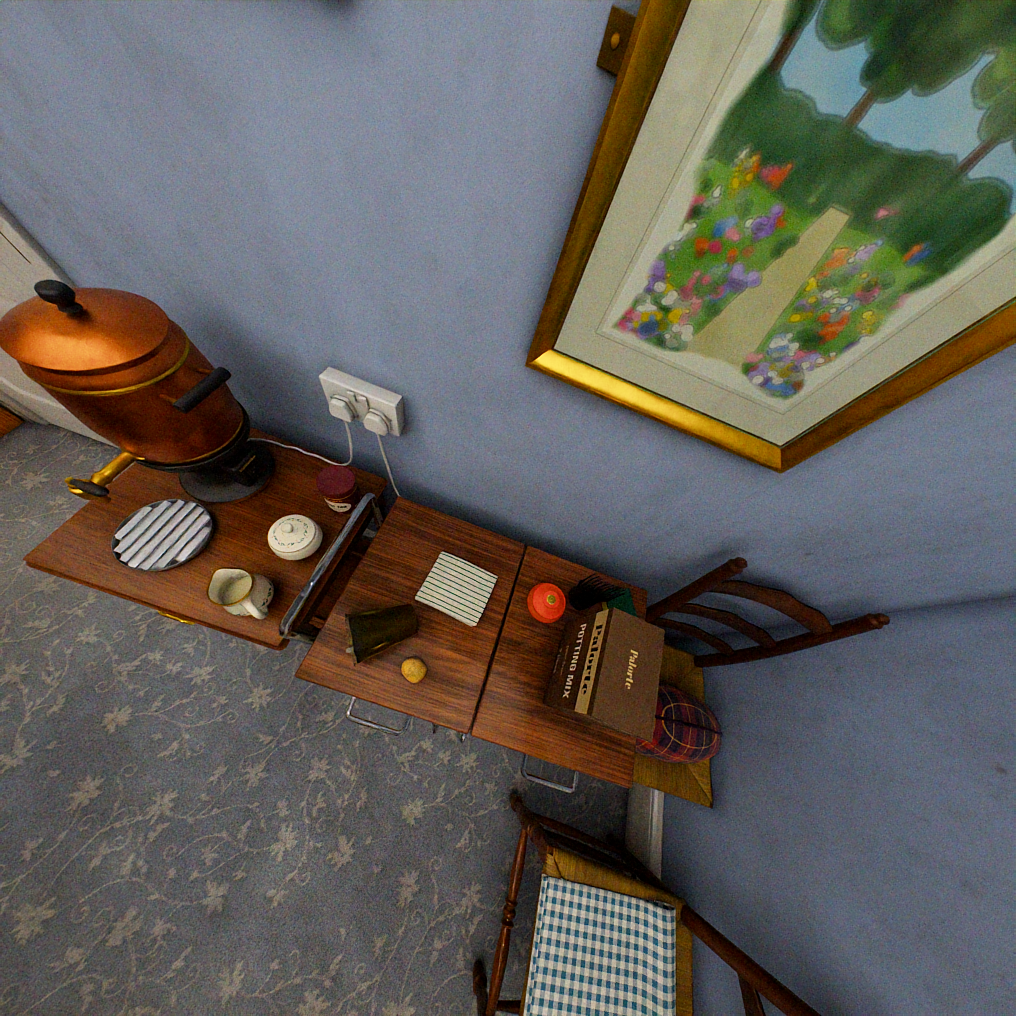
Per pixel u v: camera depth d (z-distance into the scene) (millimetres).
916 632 698
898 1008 549
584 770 635
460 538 791
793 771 816
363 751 1161
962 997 500
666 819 1113
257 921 936
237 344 630
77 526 635
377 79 287
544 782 615
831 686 807
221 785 1040
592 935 761
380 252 409
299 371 644
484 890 1075
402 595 700
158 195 430
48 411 1278
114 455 1406
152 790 1001
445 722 616
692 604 861
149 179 416
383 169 338
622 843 1219
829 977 634
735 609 979
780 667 941
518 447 645
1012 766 532
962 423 381
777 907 748
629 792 1294
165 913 904
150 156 393
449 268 401
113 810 965
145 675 1114
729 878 863
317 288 477
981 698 586
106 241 516
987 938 498
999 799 532
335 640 633
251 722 1125
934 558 572
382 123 309
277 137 342
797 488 531
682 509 659
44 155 429
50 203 487
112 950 858
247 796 1043
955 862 549
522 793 1215
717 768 1008
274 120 331
